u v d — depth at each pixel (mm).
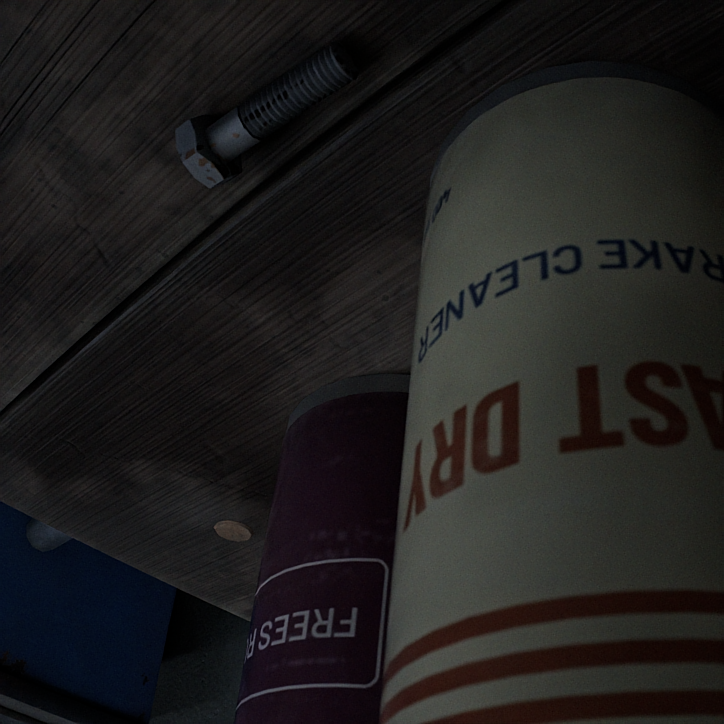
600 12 140
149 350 220
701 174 130
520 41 146
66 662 380
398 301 201
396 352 215
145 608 424
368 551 191
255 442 250
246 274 197
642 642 84
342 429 213
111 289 202
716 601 86
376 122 162
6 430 255
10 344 221
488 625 93
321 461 210
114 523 297
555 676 85
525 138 139
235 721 189
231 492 274
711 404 102
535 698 85
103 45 149
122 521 295
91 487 278
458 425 114
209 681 444
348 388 221
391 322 207
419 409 127
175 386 232
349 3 142
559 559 93
